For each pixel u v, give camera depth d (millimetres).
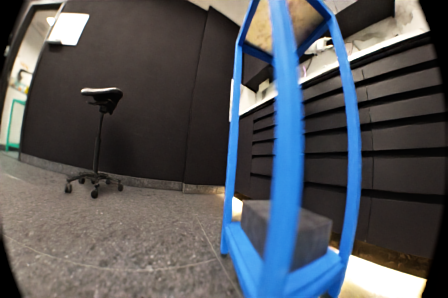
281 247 141
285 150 156
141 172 1224
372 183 307
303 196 650
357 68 362
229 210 480
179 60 1463
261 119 1149
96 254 261
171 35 1390
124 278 244
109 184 988
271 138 969
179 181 1458
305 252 226
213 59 1615
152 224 601
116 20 969
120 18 994
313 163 614
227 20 1775
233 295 291
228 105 1732
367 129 350
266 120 1042
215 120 1616
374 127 316
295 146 153
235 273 382
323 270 198
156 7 1244
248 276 233
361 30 507
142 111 1235
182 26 1469
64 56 630
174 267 365
